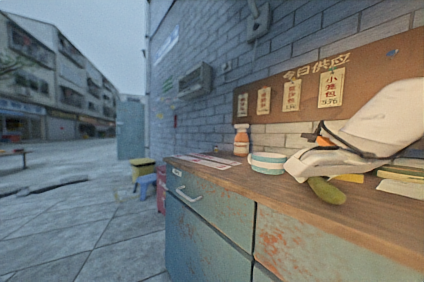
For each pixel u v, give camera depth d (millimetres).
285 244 200
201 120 1038
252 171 358
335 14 449
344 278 152
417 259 111
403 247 117
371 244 130
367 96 392
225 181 279
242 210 259
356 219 156
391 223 150
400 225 147
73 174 1937
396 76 354
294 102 531
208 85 909
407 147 174
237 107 755
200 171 349
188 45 1159
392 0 363
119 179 1763
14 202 1143
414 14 338
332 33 456
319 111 477
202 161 476
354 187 256
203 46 999
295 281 191
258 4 658
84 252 679
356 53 407
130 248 707
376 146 168
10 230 819
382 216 163
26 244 720
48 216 962
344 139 194
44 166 2356
